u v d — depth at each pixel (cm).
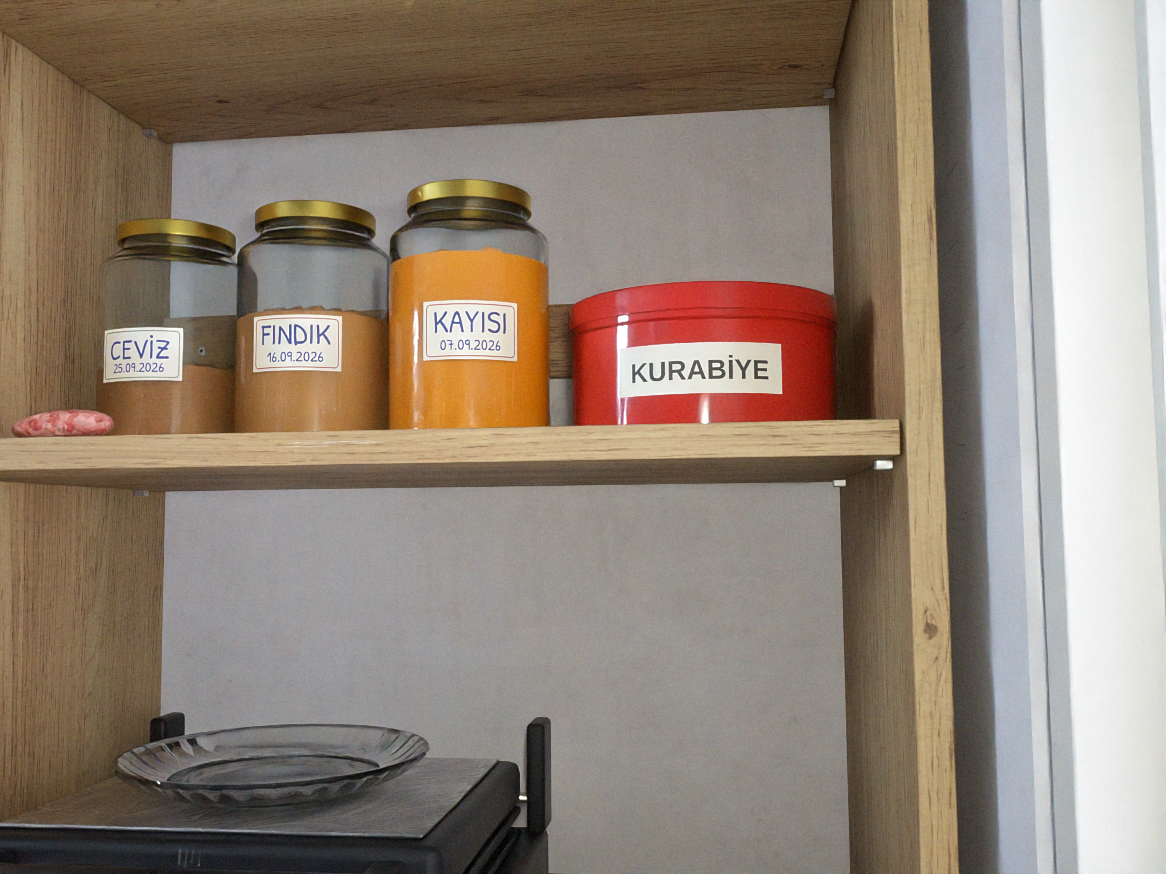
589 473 69.7
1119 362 41.6
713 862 86.3
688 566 88.4
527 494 90.6
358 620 91.6
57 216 79.8
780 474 73.3
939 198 64.0
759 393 63.5
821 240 89.1
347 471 64.8
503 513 90.7
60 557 79.4
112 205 87.0
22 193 75.9
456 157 93.6
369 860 57.1
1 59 74.0
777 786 86.2
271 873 53.3
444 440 57.5
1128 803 40.4
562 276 91.6
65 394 80.4
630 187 91.5
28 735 75.4
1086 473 41.5
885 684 62.9
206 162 96.6
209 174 96.5
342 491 92.6
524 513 90.5
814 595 86.9
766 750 86.5
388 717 90.6
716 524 88.4
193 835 59.6
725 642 87.6
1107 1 42.7
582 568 89.5
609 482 83.3
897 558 57.5
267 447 58.7
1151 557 40.9
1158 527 41.0
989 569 53.4
